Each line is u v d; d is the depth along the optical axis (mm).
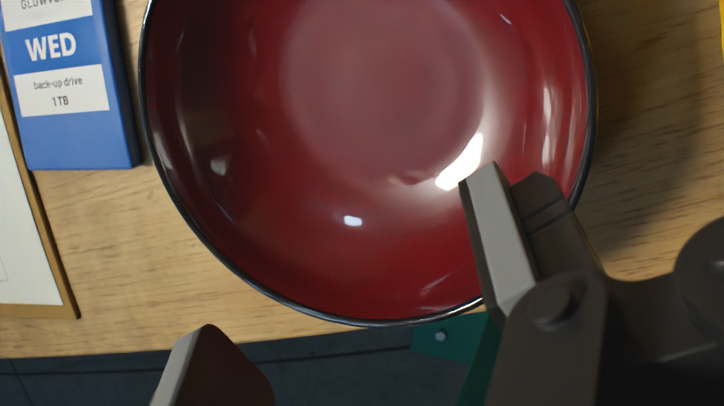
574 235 85
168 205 309
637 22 216
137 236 322
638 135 225
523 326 69
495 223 92
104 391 1512
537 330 68
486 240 90
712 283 56
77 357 1516
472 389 685
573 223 87
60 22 295
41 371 1592
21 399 1669
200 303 317
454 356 1123
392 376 1196
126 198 318
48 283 351
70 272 347
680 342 59
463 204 101
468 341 1106
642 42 217
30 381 1626
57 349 370
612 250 238
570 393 58
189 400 107
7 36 310
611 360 61
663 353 60
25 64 310
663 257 232
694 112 216
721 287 55
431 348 1136
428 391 1176
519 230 89
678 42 212
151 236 318
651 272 235
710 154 217
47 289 353
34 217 343
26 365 1612
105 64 291
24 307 367
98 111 299
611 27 220
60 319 357
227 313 313
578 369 59
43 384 1605
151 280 326
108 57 290
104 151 304
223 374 120
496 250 86
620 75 223
